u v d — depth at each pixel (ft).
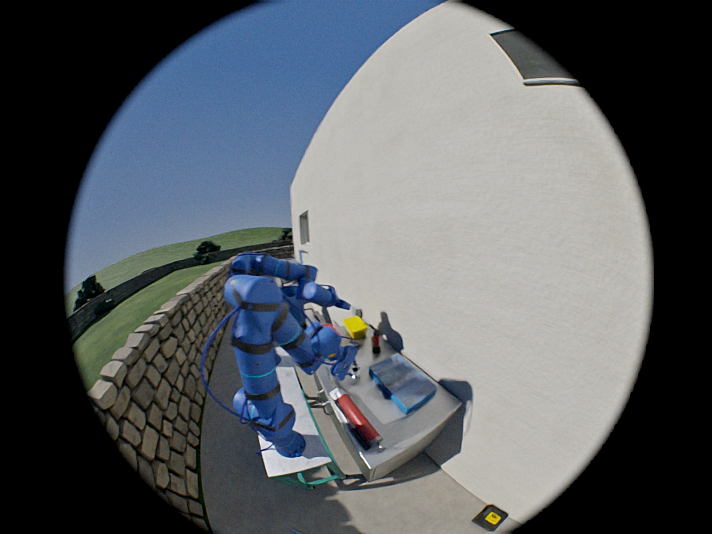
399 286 3.074
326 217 6.108
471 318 1.822
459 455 1.743
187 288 5.752
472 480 1.196
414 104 1.639
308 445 1.654
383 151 2.633
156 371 1.814
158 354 2.194
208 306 6.965
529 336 1.110
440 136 1.568
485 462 1.166
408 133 1.998
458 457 1.750
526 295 1.153
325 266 7.226
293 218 15.118
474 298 1.761
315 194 7.067
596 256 0.385
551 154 0.520
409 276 2.789
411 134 1.958
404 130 2.039
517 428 0.948
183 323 4.181
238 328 1.037
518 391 1.121
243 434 2.910
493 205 1.322
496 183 1.205
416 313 2.767
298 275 2.979
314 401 4.734
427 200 2.126
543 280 0.966
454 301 2.046
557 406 0.551
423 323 2.642
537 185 0.805
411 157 2.131
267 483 1.602
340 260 5.508
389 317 3.530
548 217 0.805
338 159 4.374
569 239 0.646
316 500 1.438
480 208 1.474
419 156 1.996
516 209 1.099
